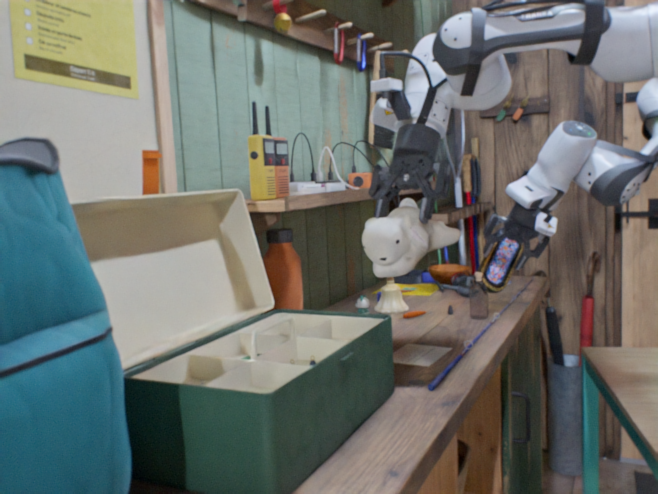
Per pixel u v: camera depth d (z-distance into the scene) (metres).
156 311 0.869
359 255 1.797
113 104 0.925
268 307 1.010
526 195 1.316
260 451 0.634
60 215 0.585
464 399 0.927
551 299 2.674
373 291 1.779
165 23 1.043
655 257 2.488
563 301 2.654
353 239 1.757
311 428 0.701
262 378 0.768
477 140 2.682
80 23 0.869
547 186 1.323
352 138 1.746
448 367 1.037
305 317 0.997
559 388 2.510
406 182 1.060
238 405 0.638
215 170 1.170
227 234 1.046
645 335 2.538
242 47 1.249
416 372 1.049
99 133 0.902
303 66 1.482
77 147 0.866
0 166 0.512
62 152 0.843
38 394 0.480
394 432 0.812
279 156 1.201
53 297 0.545
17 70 0.781
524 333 1.611
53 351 0.505
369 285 1.867
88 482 0.522
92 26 0.888
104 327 0.564
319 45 1.516
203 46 1.135
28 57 0.795
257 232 1.133
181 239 0.953
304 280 1.494
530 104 2.596
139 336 0.830
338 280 1.668
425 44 1.111
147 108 0.990
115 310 0.806
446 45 0.982
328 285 1.614
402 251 1.001
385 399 0.913
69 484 0.503
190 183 1.104
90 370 0.531
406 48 2.155
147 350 0.832
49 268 0.541
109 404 0.549
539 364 1.881
